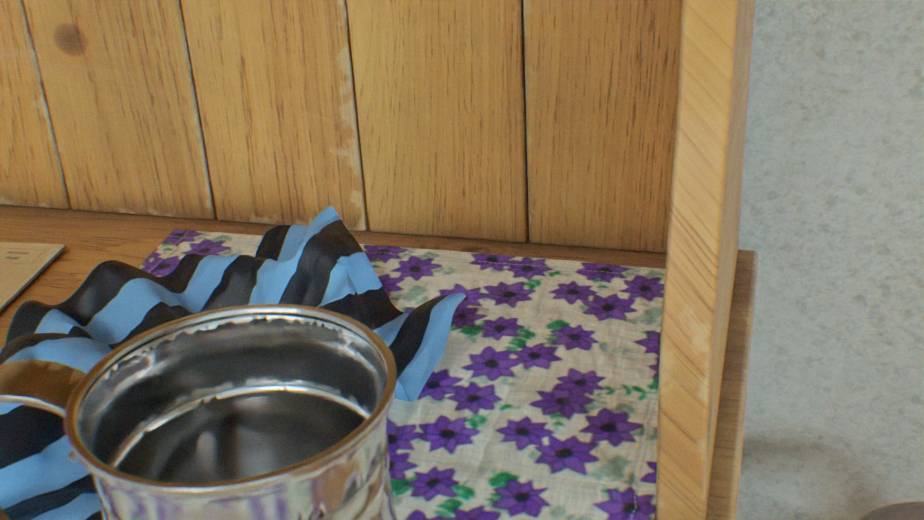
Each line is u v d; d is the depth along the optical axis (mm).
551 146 651
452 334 601
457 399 551
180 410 392
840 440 732
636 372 564
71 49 697
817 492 754
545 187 663
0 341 619
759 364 722
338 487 332
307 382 397
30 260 687
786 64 636
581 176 654
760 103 649
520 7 621
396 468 509
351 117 673
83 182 738
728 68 419
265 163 700
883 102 633
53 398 354
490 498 489
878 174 651
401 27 640
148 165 721
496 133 655
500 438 524
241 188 712
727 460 506
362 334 375
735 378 558
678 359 431
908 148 641
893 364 701
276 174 702
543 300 625
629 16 608
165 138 709
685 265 428
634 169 645
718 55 417
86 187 740
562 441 520
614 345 585
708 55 418
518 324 606
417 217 692
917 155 642
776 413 735
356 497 341
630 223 660
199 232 715
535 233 677
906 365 699
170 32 676
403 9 636
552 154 653
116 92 703
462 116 655
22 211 754
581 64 625
